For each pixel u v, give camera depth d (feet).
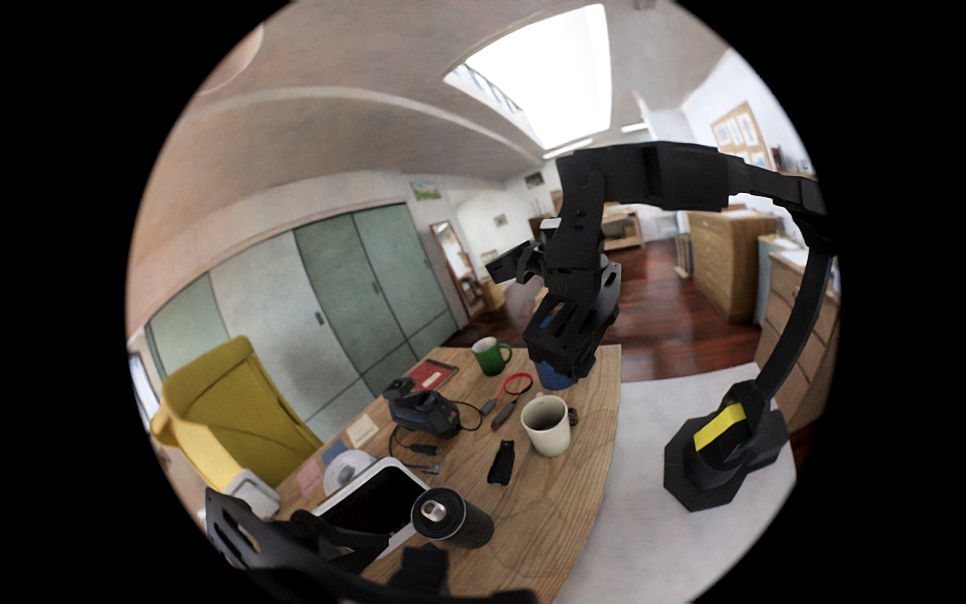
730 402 0.400
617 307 0.661
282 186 3.683
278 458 1.478
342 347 5.619
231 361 1.373
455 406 1.416
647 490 0.580
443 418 1.254
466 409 1.639
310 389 4.481
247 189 2.490
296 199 4.198
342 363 5.531
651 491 0.558
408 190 8.610
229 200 2.089
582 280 0.502
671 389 1.072
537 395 1.148
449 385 2.071
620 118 6.628
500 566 0.414
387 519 0.591
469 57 2.461
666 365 3.295
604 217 11.757
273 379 3.559
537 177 15.007
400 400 1.447
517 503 0.749
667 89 2.715
